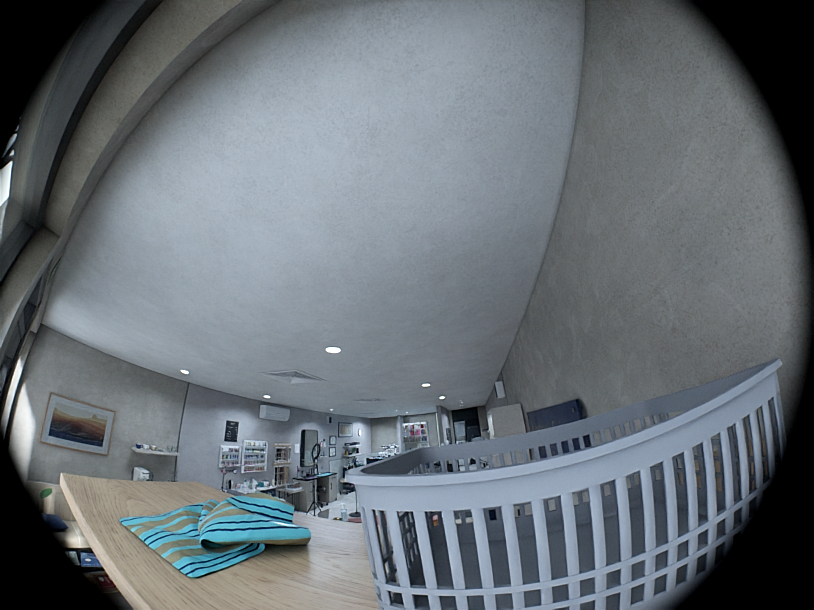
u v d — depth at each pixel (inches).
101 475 56.53
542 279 42.47
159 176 20.27
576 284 29.46
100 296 38.51
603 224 20.41
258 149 20.79
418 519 4.01
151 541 4.83
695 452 9.52
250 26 11.19
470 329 65.68
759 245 5.13
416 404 227.14
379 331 62.43
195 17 6.80
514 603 2.60
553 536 6.86
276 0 9.57
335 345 69.73
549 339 44.03
